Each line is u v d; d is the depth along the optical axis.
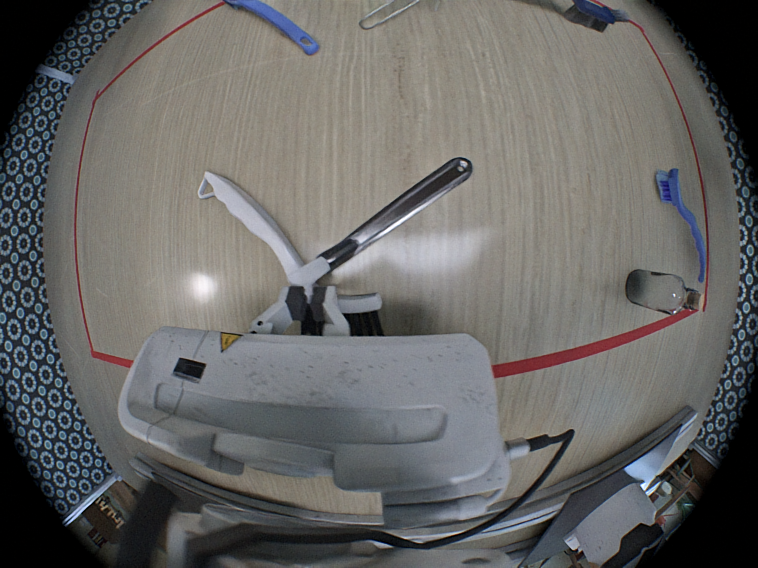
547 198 0.190
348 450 0.083
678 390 0.190
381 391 0.103
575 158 0.181
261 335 0.124
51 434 0.182
